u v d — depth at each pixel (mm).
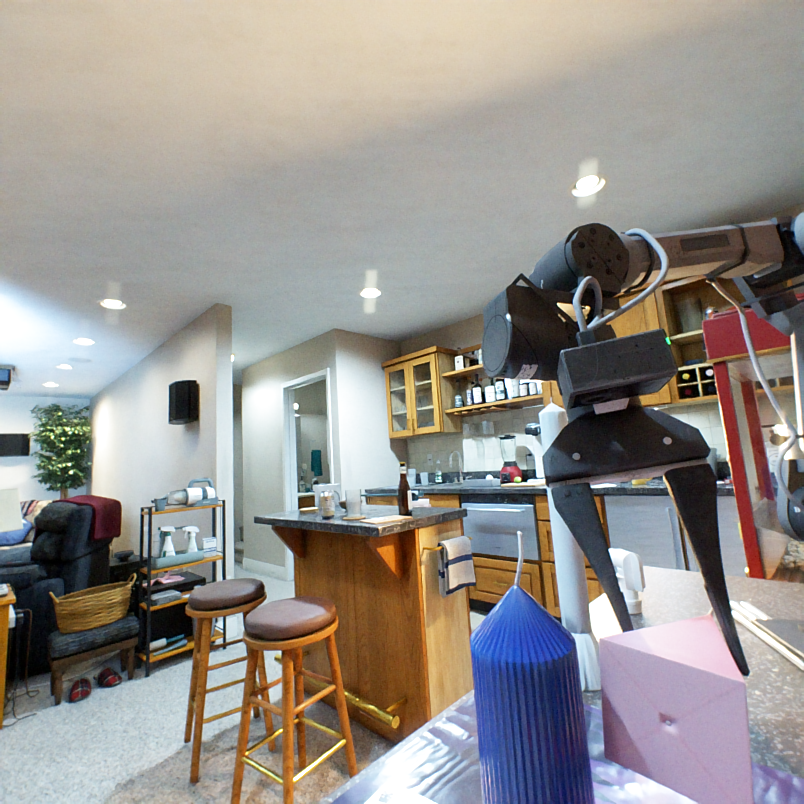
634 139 1852
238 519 6113
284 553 4519
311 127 1665
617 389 285
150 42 1298
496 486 3218
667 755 213
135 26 1250
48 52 1307
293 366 4597
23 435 6029
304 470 5767
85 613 2368
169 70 1392
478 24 1313
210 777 1631
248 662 1468
